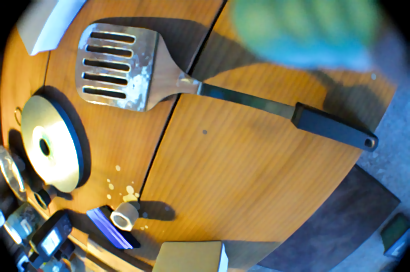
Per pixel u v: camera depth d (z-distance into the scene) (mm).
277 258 1597
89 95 221
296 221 249
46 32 158
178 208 272
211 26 178
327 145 201
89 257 400
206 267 244
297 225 251
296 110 169
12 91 256
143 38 180
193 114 215
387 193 1147
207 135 222
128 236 319
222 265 260
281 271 1691
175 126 224
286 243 1498
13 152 287
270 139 211
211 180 244
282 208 243
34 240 242
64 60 213
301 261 1582
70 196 321
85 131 251
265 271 1717
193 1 166
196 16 173
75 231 378
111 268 413
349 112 181
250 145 217
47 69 223
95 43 193
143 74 194
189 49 188
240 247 286
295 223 250
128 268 354
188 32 181
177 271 247
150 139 236
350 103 177
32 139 268
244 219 260
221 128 216
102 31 185
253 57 181
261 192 239
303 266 1614
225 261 279
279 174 225
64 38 199
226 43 180
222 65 189
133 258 358
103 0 174
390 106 914
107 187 284
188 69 197
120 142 246
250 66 185
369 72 157
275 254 1575
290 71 179
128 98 209
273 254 1578
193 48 187
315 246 1474
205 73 195
